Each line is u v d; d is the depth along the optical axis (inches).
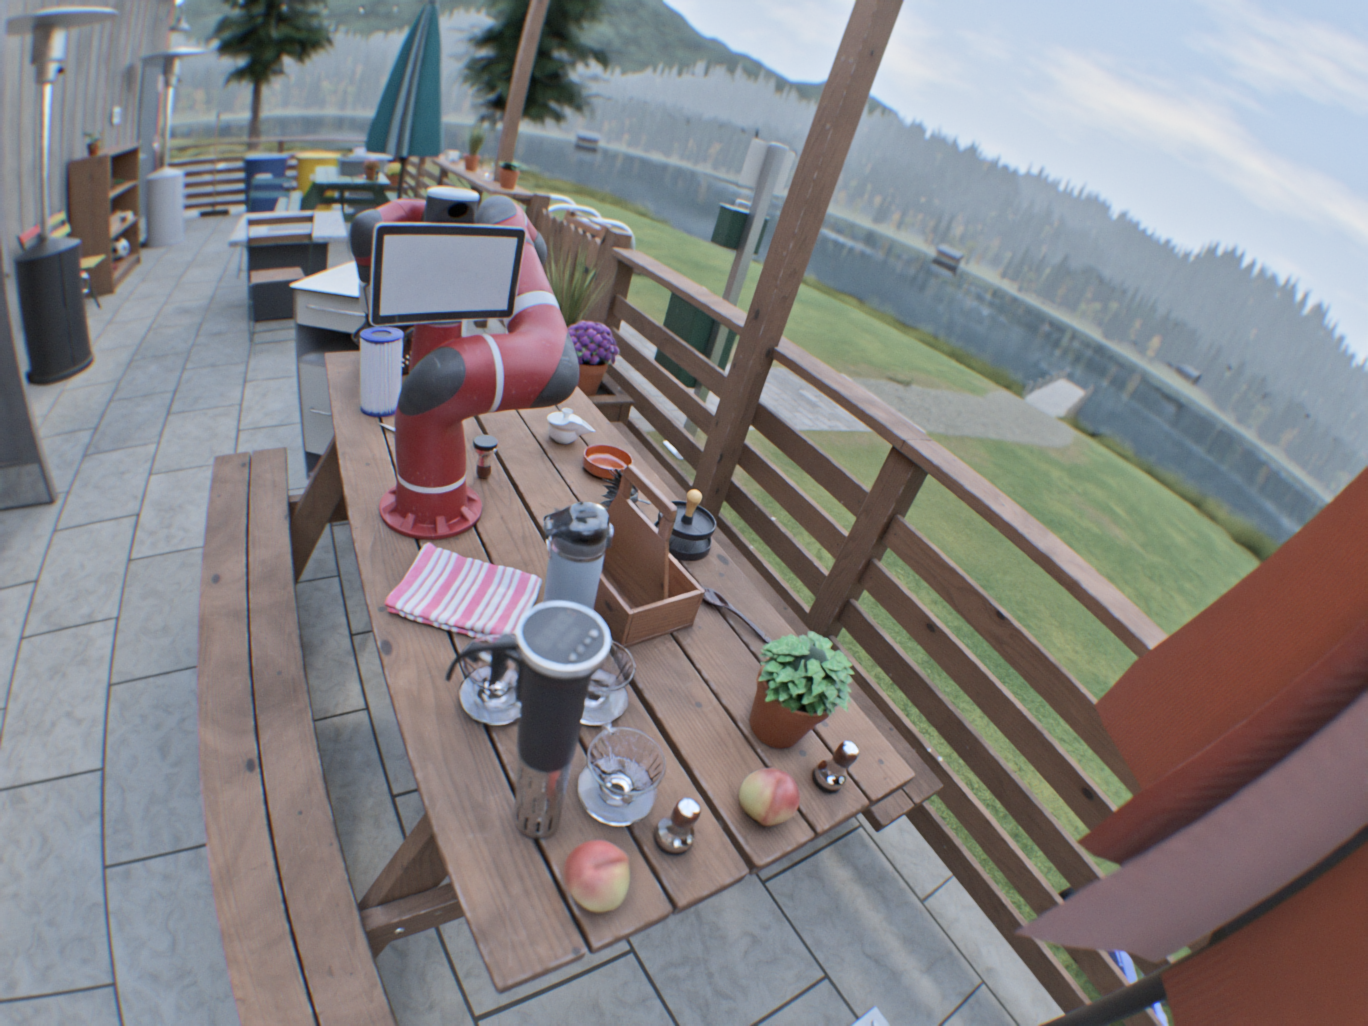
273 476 59.89
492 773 30.08
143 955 33.73
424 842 31.96
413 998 41.78
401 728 30.27
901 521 61.28
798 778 35.70
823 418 172.32
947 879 66.25
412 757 29.19
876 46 45.52
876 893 62.65
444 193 28.79
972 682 57.30
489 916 24.46
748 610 46.51
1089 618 129.66
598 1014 45.81
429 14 131.11
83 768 42.22
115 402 86.63
